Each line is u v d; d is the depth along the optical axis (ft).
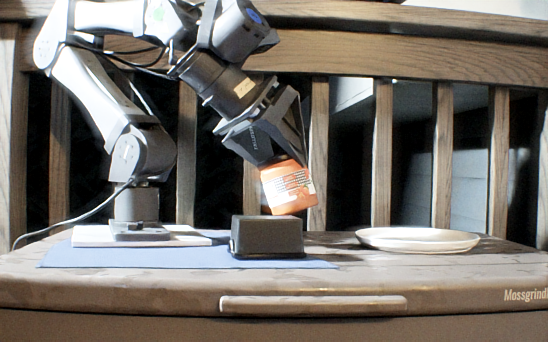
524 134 4.641
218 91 2.449
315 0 3.308
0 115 3.289
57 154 3.524
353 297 1.804
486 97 4.657
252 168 3.597
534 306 1.878
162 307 1.801
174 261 2.119
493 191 3.695
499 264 2.141
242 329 1.862
